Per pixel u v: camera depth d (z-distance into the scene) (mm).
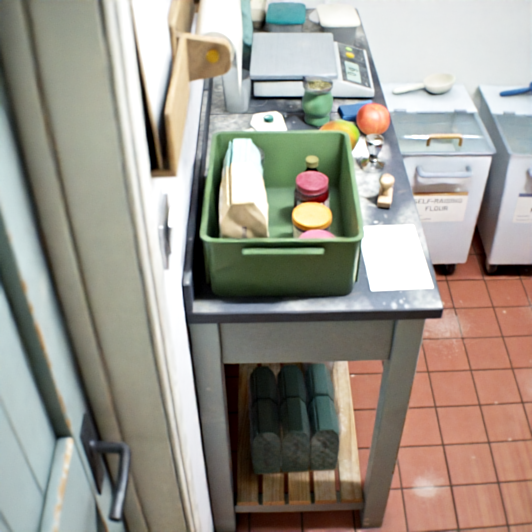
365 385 2429
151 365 1025
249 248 1357
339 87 1990
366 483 1930
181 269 1397
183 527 1334
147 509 1290
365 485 1950
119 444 1048
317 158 1611
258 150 1615
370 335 1514
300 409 1942
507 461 2181
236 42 1266
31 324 830
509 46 2611
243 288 1437
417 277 1482
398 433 1724
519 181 2436
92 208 843
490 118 2596
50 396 918
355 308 1423
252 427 1944
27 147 772
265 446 1933
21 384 838
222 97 2049
